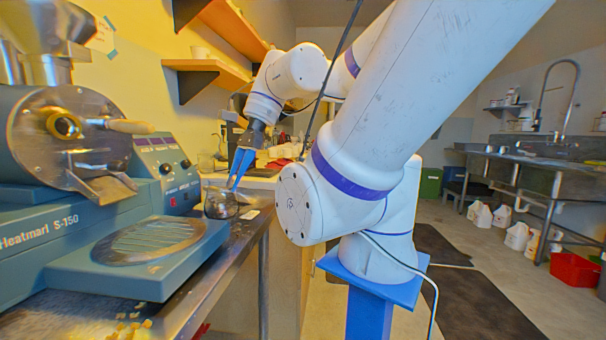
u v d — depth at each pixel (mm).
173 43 1032
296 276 968
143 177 534
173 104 1054
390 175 318
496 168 2431
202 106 1285
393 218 477
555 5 2477
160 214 533
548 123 2478
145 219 476
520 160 2061
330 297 1480
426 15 202
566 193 1775
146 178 530
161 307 309
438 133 3901
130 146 463
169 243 384
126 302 316
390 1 3015
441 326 1280
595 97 2043
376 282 488
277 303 1005
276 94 556
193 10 1001
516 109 2881
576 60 2224
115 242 371
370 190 315
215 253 446
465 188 3010
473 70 215
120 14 777
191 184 644
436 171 3666
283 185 422
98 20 706
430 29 203
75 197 380
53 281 316
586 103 2113
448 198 3756
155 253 342
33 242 306
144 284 297
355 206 342
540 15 193
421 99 235
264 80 559
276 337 1040
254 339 916
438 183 3716
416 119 251
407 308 431
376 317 548
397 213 474
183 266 338
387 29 241
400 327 1271
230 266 414
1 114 298
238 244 483
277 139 2450
